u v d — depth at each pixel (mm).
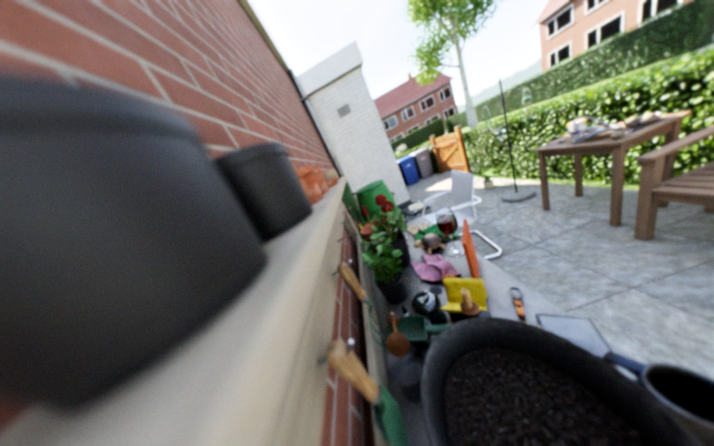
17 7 154
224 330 68
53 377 54
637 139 1186
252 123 515
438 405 329
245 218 113
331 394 321
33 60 149
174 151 77
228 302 82
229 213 96
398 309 644
